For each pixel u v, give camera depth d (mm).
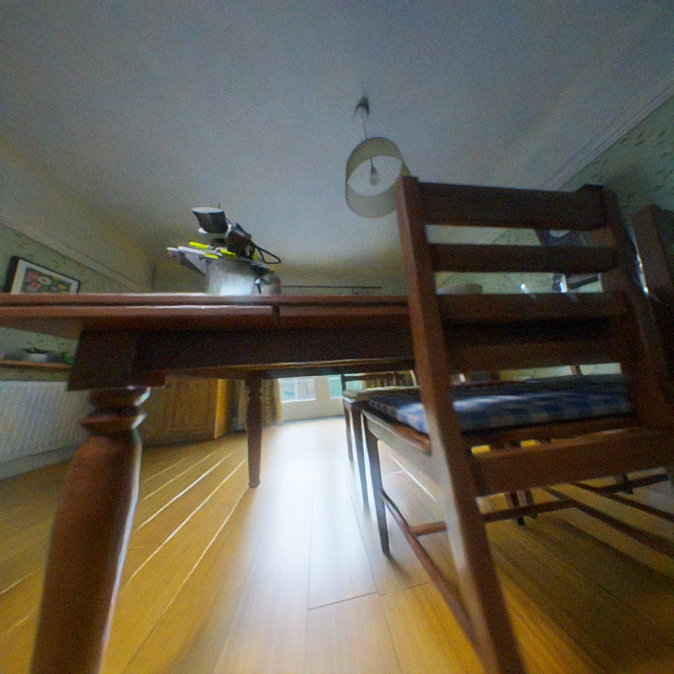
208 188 1579
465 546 203
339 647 326
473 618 198
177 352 327
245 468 1084
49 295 256
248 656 323
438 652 312
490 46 985
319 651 323
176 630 365
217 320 301
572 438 1190
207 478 993
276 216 1883
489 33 947
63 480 1094
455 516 214
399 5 860
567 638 317
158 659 327
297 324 346
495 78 1094
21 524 720
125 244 2064
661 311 352
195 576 469
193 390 1863
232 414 2166
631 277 305
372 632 342
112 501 267
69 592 231
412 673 291
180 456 1369
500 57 1022
